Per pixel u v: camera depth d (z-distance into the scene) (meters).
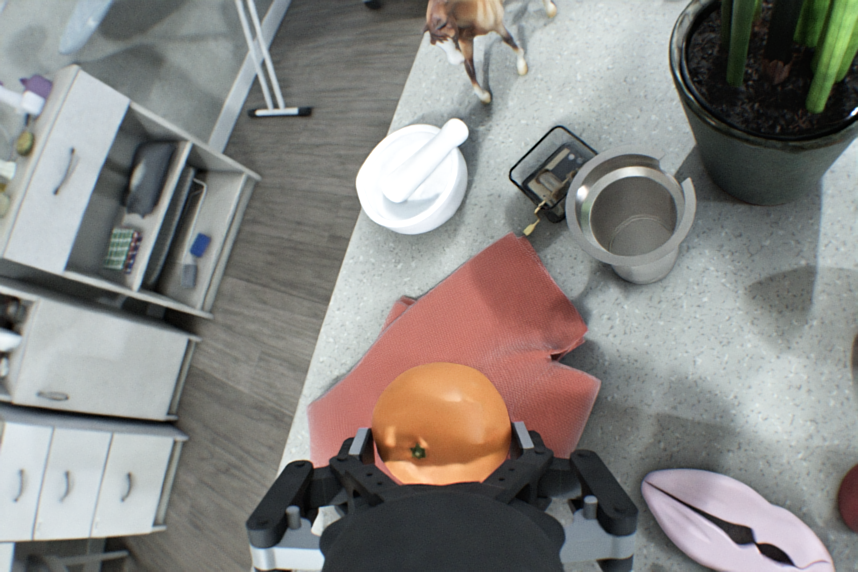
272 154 2.052
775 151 0.245
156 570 1.801
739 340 0.335
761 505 0.287
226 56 2.141
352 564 0.114
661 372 0.356
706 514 0.315
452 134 0.402
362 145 1.821
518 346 0.393
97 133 1.411
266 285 1.867
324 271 1.749
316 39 2.139
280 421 1.677
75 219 1.410
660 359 0.359
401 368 0.437
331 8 2.158
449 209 0.437
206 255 1.953
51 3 1.445
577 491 0.208
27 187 1.264
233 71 2.193
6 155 1.415
